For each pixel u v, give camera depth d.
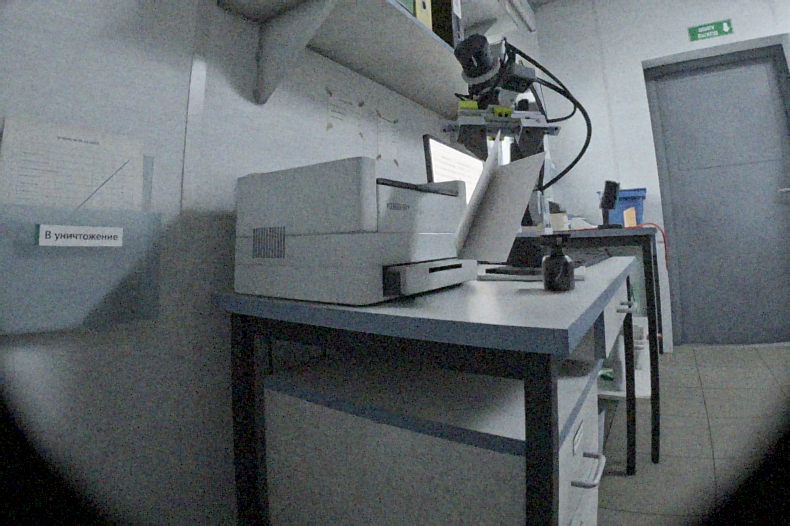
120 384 0.579
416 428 0.521
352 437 0.575
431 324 0.453
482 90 0.724
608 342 0.683
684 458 1.254
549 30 3.296
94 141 0.594
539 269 0.799
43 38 0.542
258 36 0.903
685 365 2.238
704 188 2.718
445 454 0.493
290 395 0.655
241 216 0.704
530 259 0.859
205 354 0.710
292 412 0.648
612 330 0.741
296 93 0.983
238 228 0.705
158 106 0.694
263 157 0.879
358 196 0.563
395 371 0.723
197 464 0.657
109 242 0.559
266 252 0.654
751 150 2.573
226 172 0.798
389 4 0.851
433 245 0.708
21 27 0.514
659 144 2.907
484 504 0.455
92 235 0.540
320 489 0.596
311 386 0.649
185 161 0.726
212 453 0.685
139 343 0.616
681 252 2.749
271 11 0.859
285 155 0.931
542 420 0.395
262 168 0.873
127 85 0.650
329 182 0.596
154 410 0.615
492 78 0.739
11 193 0.481
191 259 0.713
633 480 1.180
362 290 0.541
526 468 0.396
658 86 2.968
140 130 0.663
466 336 0.428
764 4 2.434
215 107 0.793
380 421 0.553
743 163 2.593
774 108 2.512
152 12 0.697
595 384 0.751
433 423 0.508
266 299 0.632
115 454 0.547
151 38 0.693
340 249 0.568
